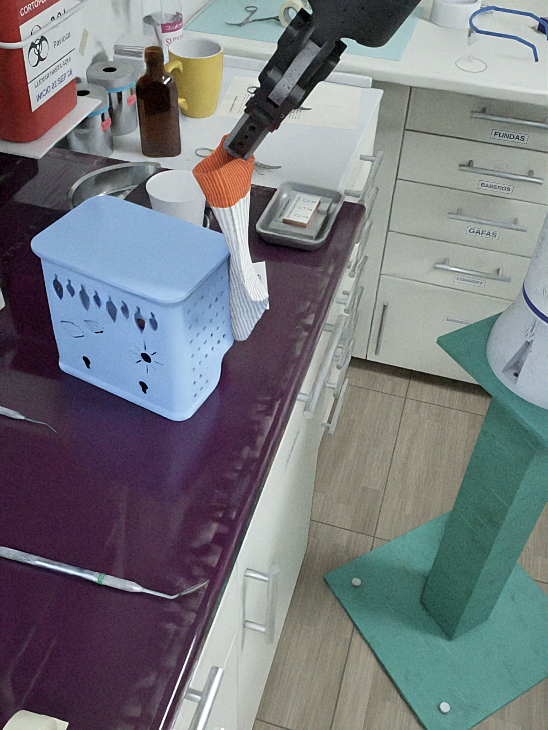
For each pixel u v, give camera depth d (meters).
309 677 1.399
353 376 1.996
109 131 1.096
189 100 1.189
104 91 1.069
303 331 0.765
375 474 1.756
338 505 1.688
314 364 0.991
